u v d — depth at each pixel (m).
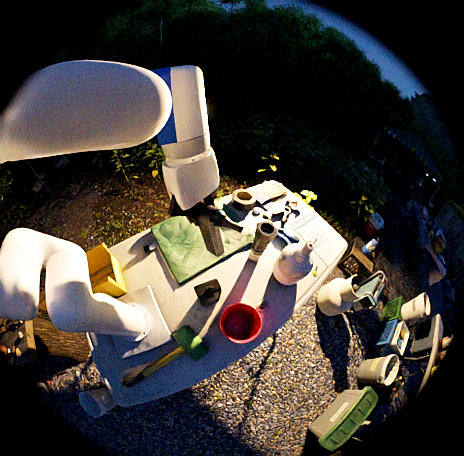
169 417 0.490
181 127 0.154
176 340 0.368
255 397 0.656
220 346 0.368
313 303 1.126
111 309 0.228
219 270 0.523
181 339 0.331
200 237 0.599
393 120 3.478
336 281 0.962
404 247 1.618
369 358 0.677
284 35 1.153
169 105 0.091
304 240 0.624
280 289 0.487
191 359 0.336
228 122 4.841
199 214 0.329
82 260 0.203
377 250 1.535
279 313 0.435
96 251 0.409
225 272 0.520
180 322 0.405
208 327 0.403
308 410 0.497
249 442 0.341
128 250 0.543
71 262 0.172
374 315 0.971
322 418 0.371
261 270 0.530
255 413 0.554
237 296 0.469
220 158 2.633
